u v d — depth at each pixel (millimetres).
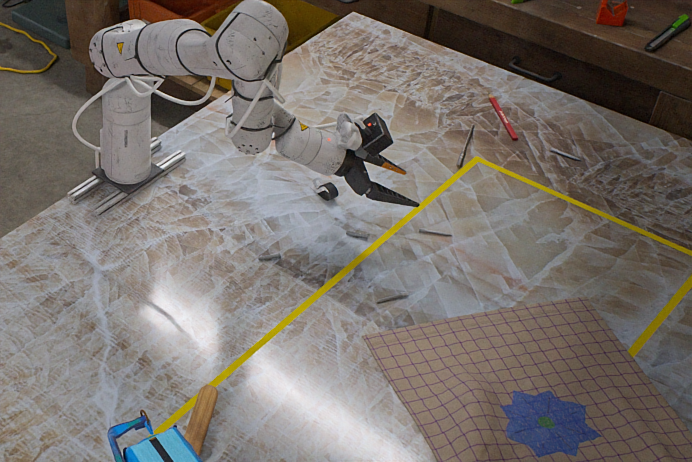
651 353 1799
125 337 1854
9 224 3293
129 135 2058
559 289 1917
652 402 1719
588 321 1854
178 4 3734
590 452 1648
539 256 1983
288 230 2056
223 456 1659
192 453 1318
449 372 1766
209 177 2187
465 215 2075
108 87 1979
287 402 1736
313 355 1812
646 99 2368
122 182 2134
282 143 1912
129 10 3564
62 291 1945
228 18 1593
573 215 2067
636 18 2416
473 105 2353
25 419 1724
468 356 1799
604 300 1894
